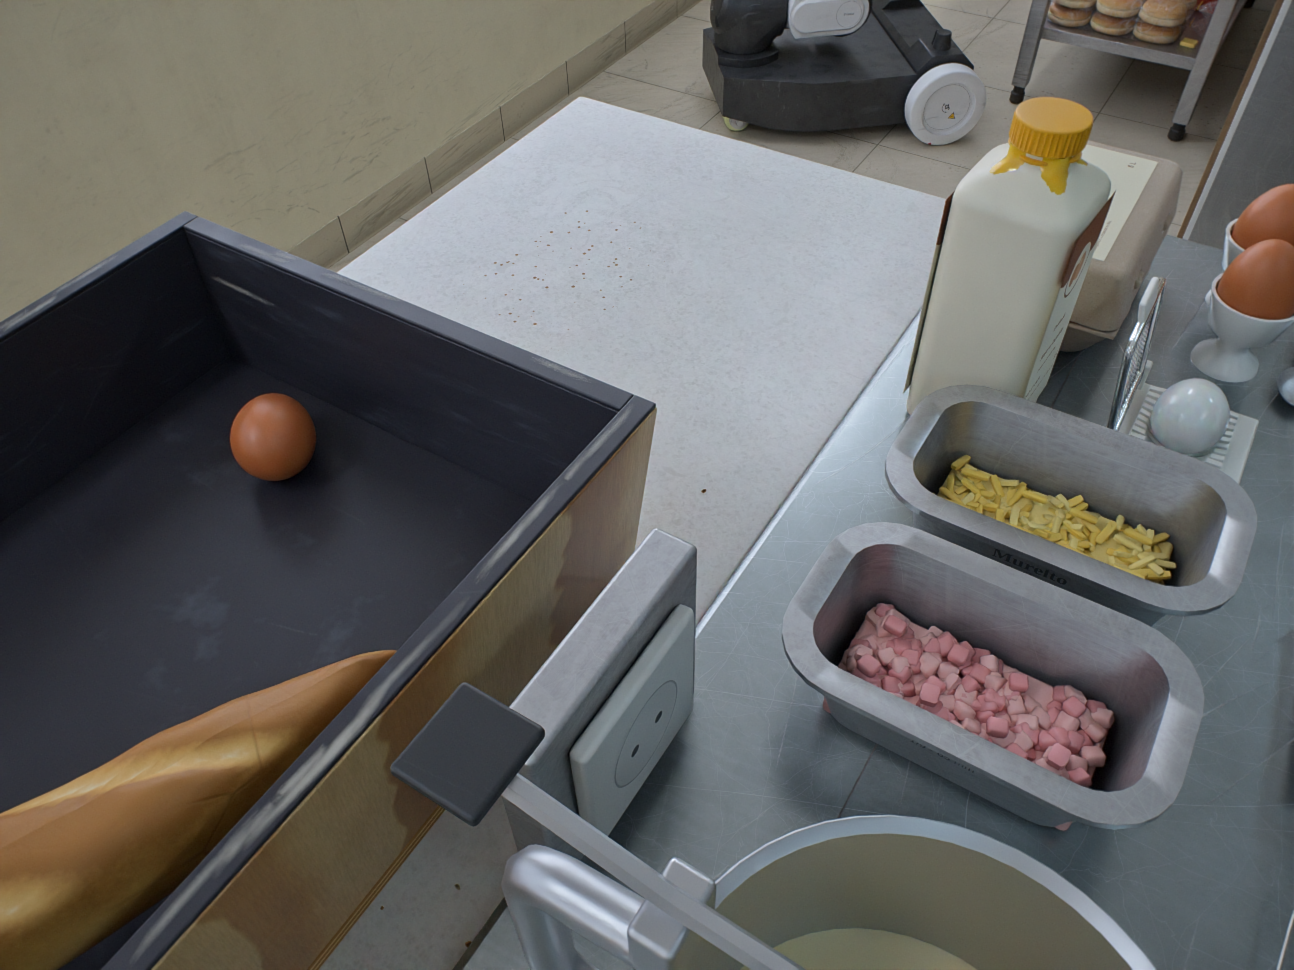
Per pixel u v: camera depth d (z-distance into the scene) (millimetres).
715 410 686
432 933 456
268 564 551
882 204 854
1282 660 518
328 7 2054
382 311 556
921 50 2552
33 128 1648
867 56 2613
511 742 219
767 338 737
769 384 703
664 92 2869
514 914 266
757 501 629
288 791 363
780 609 548
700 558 599
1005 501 561
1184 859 450
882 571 505
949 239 547
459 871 475
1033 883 235
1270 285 609
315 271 581
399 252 825
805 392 696
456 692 228
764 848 239
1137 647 451
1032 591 473
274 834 355
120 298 598
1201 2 2530
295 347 624
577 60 2842
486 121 2606
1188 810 465
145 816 383
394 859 468
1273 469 609
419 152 2443
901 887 263
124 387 617
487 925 439
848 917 278
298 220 2200
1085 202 513
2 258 1685
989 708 467
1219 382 662
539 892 244
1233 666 517
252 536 566
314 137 2150
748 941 203
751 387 701
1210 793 471
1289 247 607
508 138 2711
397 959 449
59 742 481
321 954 443
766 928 268
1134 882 444
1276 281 607
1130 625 458
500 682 483
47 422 583
